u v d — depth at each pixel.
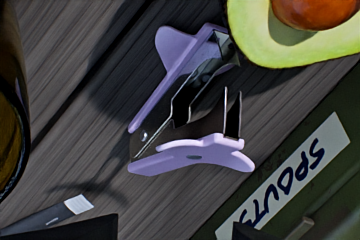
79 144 0.343
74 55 0.308
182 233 0.406
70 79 0.316
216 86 0.338
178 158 0.307
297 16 0.255
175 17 0.306
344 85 0.350
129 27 0.310
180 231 0.405
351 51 0.297
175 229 0.402
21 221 0.364
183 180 0.377
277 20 0.265
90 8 0.294
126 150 0.353
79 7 0.292
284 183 0.363
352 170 0.332
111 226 0.208
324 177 0.345
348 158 0.337
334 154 0.343
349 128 0.341
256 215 0.373
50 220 0.364
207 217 0.402
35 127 0.330
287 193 0.360
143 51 0.315
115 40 0.315
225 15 0.251
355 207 0.326
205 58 0.304
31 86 0.313
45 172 0.350
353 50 0.297
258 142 0.370
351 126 0.340
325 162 0.346
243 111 0.353
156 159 0.315
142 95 0.331
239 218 0.382
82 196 0.359
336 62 0.345
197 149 0.293
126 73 0.321
